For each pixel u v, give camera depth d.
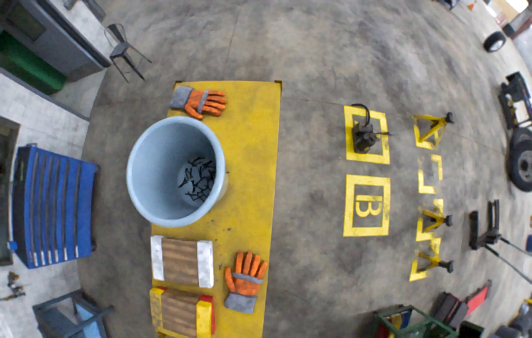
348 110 1.732
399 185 1.620
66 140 1.439
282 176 1.652
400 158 1.658
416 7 2.111
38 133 1.005
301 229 1.586
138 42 1.952
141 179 0.488
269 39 1.874
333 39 1.875
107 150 1.723
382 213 1.587
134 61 1.895
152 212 0.444
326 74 1.794
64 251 1.011
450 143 1.675
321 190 1.629
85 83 1.899
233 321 0.626
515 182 1.356
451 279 1.425
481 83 1.854
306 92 1.763
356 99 1.750
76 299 1.255
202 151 0.682
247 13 1.959
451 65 1.874
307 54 1.836
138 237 1.589
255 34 1.890
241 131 0.732
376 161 1.656
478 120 1.728
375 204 1.601
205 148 0.639
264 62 1.823
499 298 1.193
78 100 1.858
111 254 1.560
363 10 1.993
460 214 1.545
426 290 1.435
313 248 1.560
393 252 1.528
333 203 1.612
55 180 0.986
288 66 1.811
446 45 1.954
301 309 1.477
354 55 1.838
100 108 1.810
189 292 0.646
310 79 1.785
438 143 1.676
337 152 1.674
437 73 1.831
